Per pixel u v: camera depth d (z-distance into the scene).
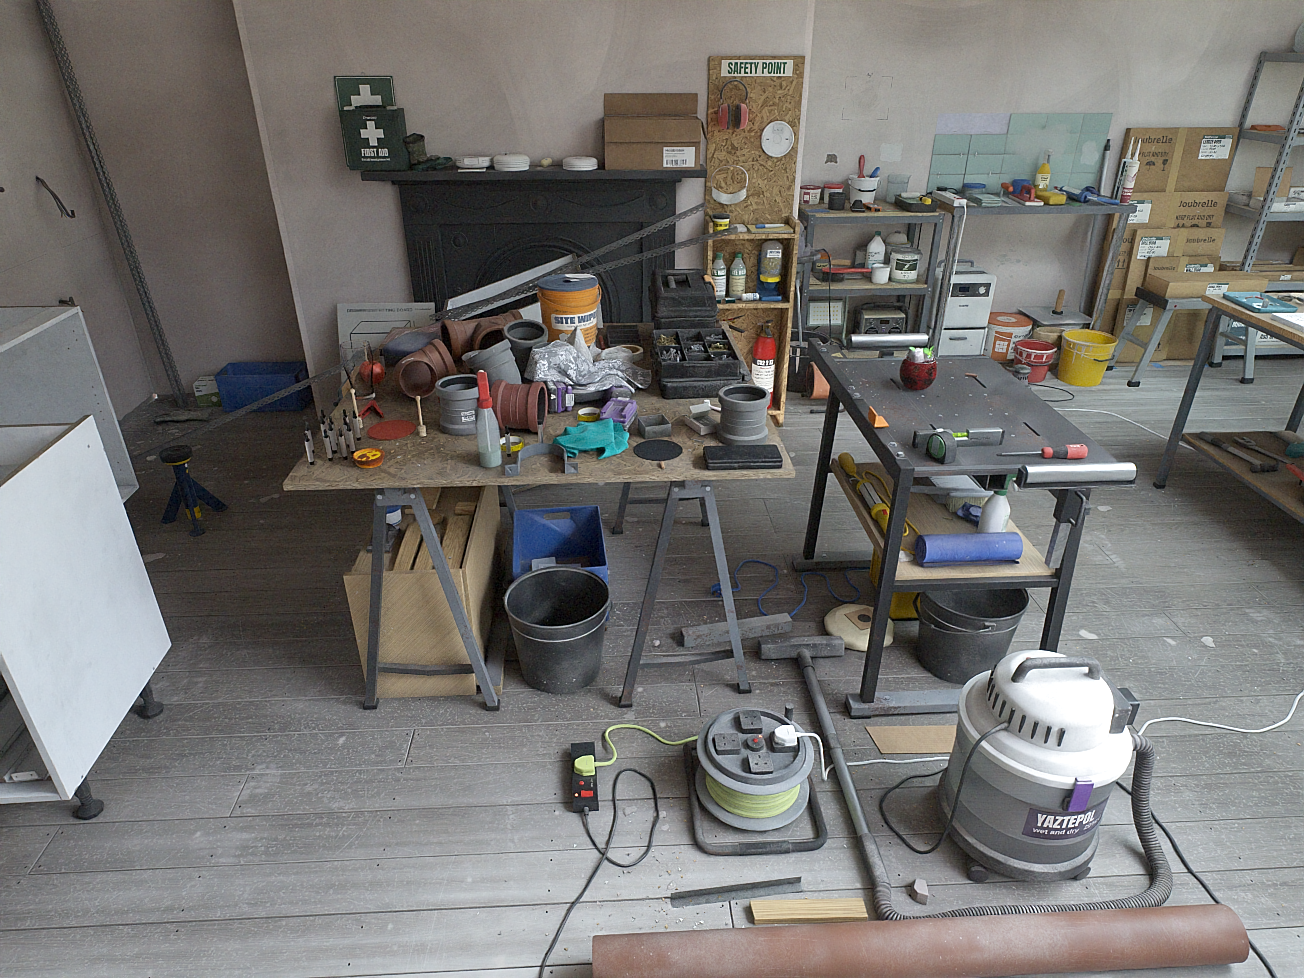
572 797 2.114
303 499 3.480
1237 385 4.616
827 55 4.375
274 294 4.221
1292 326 2.841
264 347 4.348
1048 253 4.939
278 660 2.579
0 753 1.982
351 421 2.287
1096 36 4.400
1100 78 4.499
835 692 2.453
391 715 2.370
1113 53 4.444
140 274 4.139
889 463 2.032
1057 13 4.339
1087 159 4.687
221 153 3.898
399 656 2.362
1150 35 4.412
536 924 1.811
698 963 1.635
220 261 4.130
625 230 3.768
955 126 4.575
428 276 3.775
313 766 2.205
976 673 2.446
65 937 1.785
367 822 2.047
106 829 2.029
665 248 3.168
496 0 3.339
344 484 1.976
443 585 2.184
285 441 3.981
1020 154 4.658
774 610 2.804
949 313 4.760
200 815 2.066
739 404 2.082
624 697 2.382
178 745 2.270
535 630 2.311
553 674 2.399
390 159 3.457
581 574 2.543
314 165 3.594
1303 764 2.209
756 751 2.035
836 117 4.521
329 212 3.688
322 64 3.414
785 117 3.591
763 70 3.499
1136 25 4.386
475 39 3.400
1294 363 4.926
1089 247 4.852
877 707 2.341
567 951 1.758
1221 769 2.194
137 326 4.261
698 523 3.307
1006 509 2.289
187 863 1.945
